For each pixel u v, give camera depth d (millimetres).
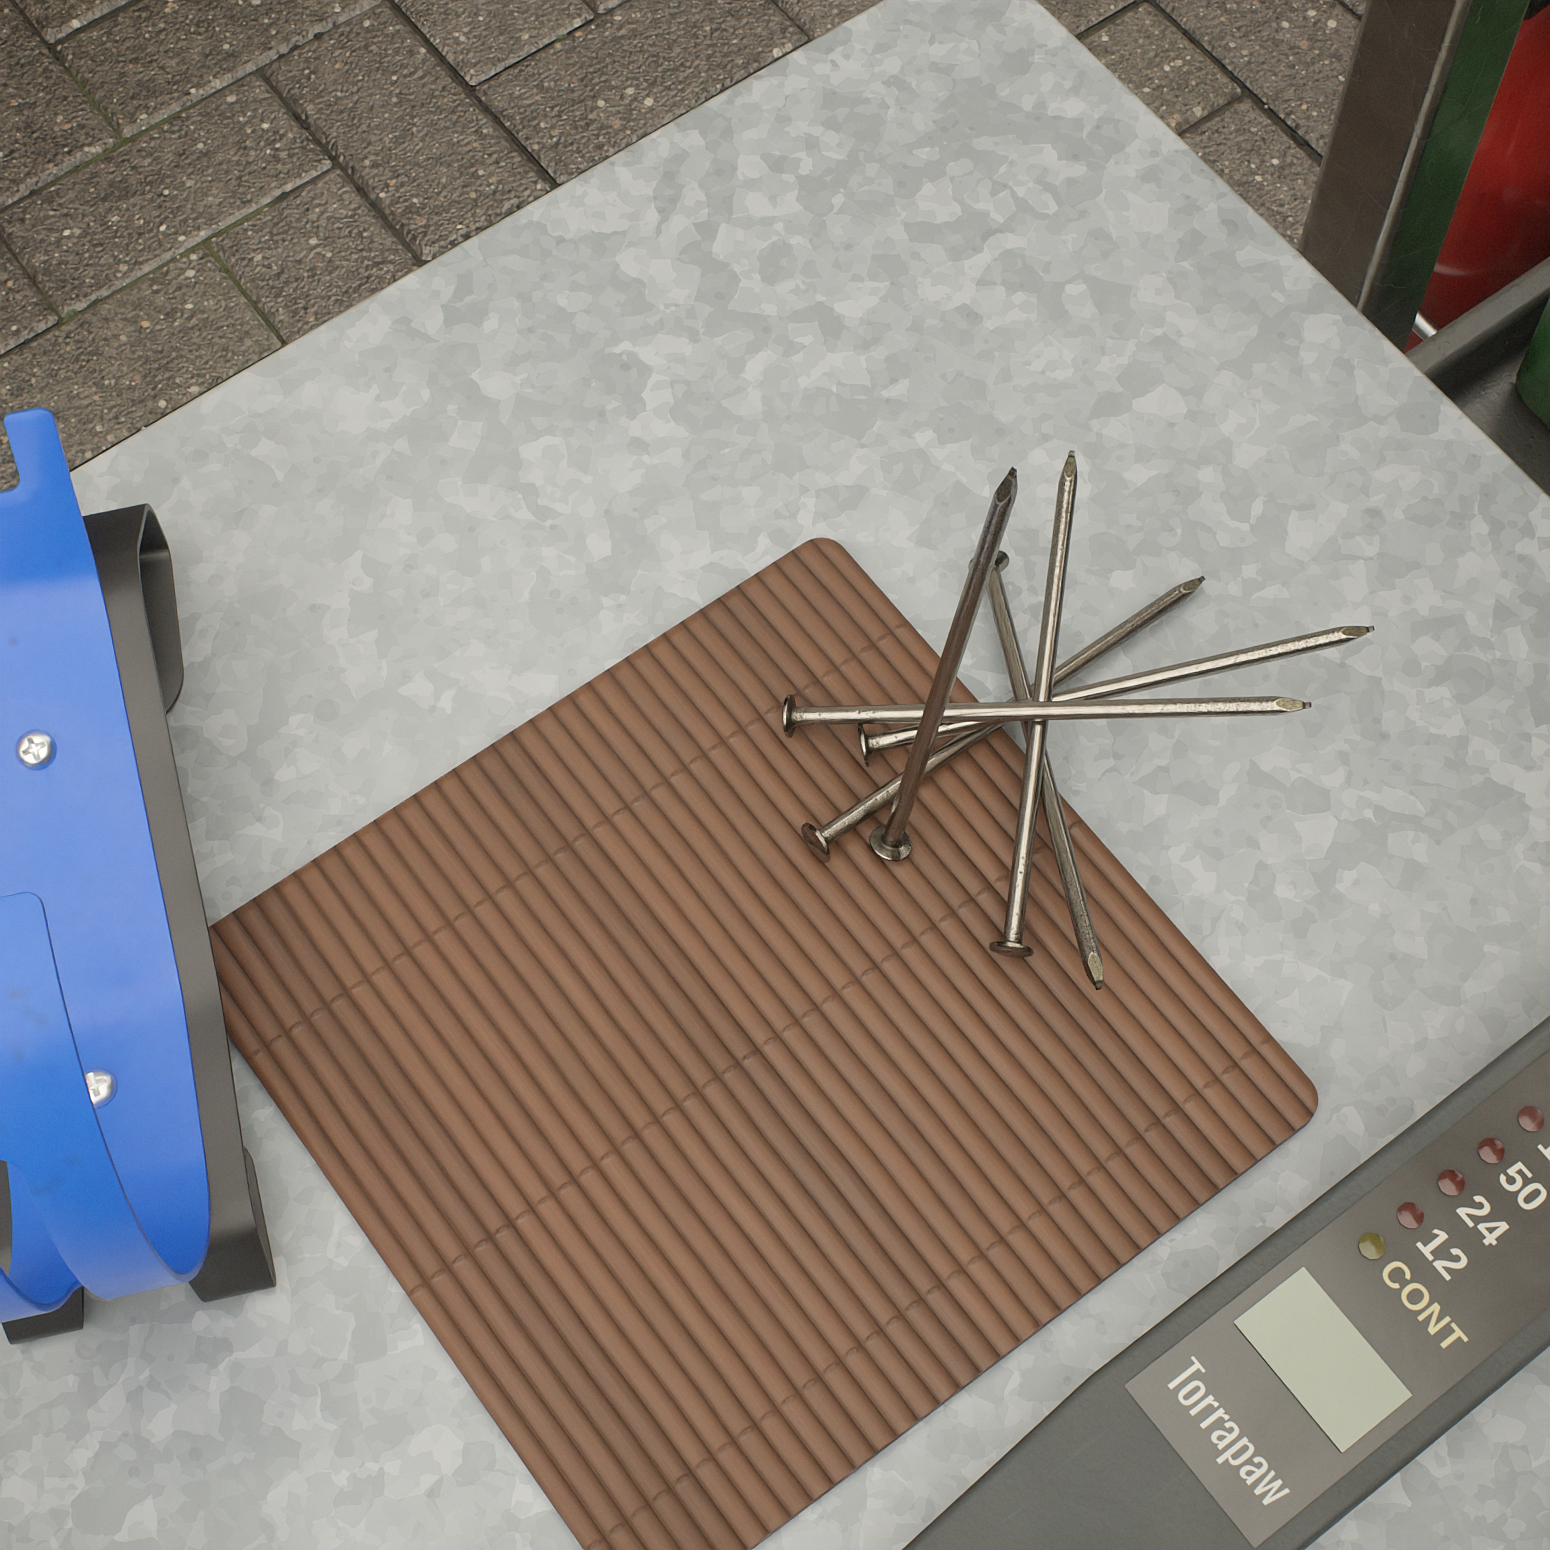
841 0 1643
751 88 581
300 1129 468
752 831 495
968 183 569
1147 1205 461
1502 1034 480
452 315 553
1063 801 497
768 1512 437
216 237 1562
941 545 527
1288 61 1619
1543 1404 449
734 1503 438
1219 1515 415
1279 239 562
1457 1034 480
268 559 526
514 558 526
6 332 1529
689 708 506
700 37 1629
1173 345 550
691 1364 449
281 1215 465
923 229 563
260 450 538
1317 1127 472
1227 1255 461
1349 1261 434
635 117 1600
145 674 470
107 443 1494
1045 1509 416
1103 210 566
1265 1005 482
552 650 517
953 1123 468
